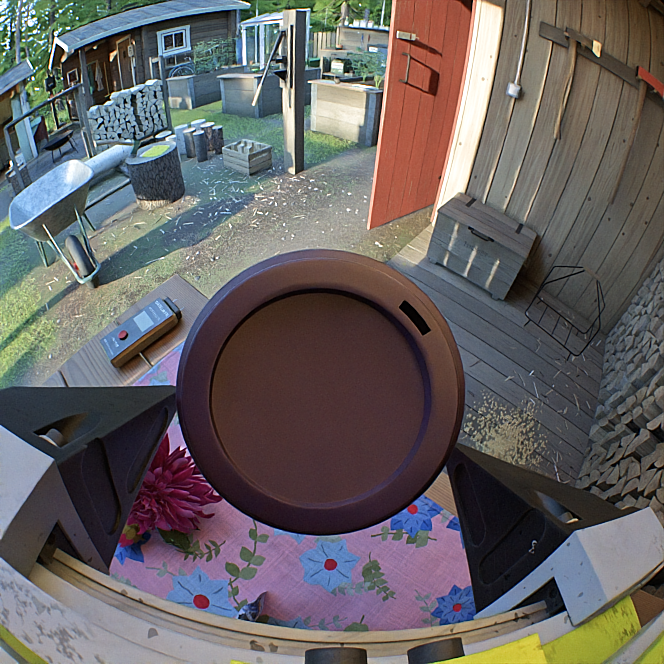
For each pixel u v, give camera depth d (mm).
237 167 2520
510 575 54
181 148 2839
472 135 1514
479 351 1519
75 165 1634
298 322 86
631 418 863
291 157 2405
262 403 83
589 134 1027
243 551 296
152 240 1972
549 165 1316
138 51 4339
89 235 2049
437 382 82
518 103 1199
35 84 5879
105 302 1631
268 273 84
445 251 1765
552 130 1171
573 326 1582
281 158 2740
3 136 3822
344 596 270
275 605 260
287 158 2438
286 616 252
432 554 298
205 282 1732
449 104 1615
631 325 1246
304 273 84
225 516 319
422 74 1330
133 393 79
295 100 2006
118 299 1645
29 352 1386
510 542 61
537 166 1371
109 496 54
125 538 265
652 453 614
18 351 1381
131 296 1661
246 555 293
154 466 283
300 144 2347
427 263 1890
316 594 271
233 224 2065
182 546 289
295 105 2040
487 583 61
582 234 1408
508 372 1450
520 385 1406
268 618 249
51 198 1656
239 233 2004
